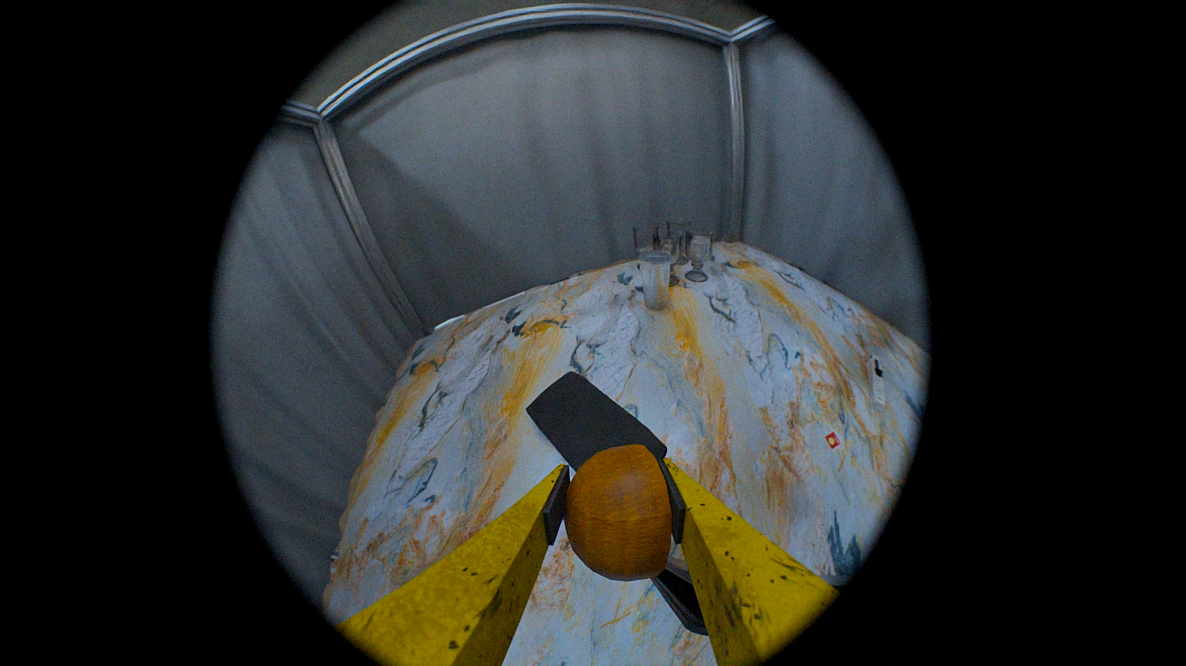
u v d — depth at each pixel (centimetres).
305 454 19.8
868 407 15.0
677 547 16.2
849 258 30.5
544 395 34.6
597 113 46.2
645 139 51.7
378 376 46.6
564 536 20.2
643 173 58.5
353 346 39.6
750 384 28.5
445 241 58.3
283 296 20.9
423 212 51.0
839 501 10.5
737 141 48.8
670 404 30.9
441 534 21.1
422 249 57.4
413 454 32.5
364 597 11.4
